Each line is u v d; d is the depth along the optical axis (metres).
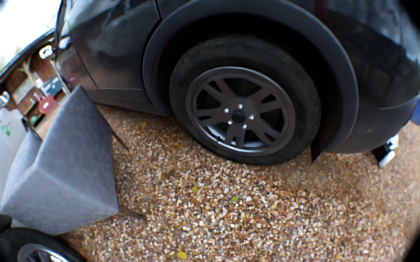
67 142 0.352
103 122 0.781
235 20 0.511
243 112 0.612
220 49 0.379
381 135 0.221
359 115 0.253
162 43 0.409
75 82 1.204
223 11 0.259
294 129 0.481
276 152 0.641
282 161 0.645
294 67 0.309
